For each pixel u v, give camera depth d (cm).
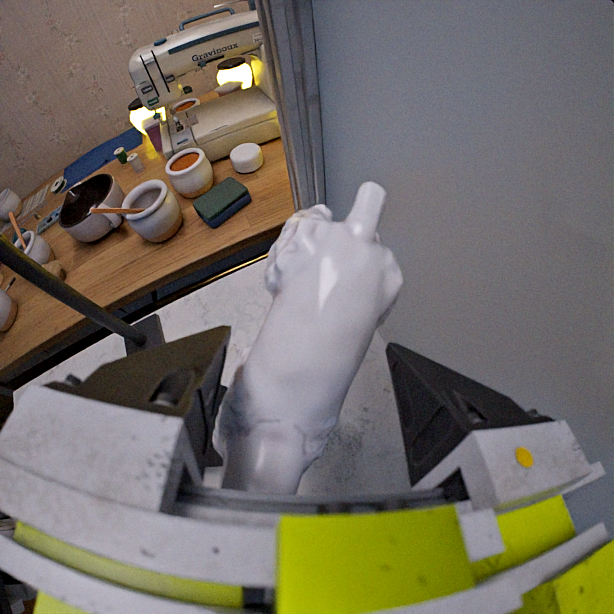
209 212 48.1
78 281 50.2
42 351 47.7
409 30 8.4
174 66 38.3
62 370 36.2
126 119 74.1
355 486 27.5
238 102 55.2
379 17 9.2
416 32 8.2
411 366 10.2
